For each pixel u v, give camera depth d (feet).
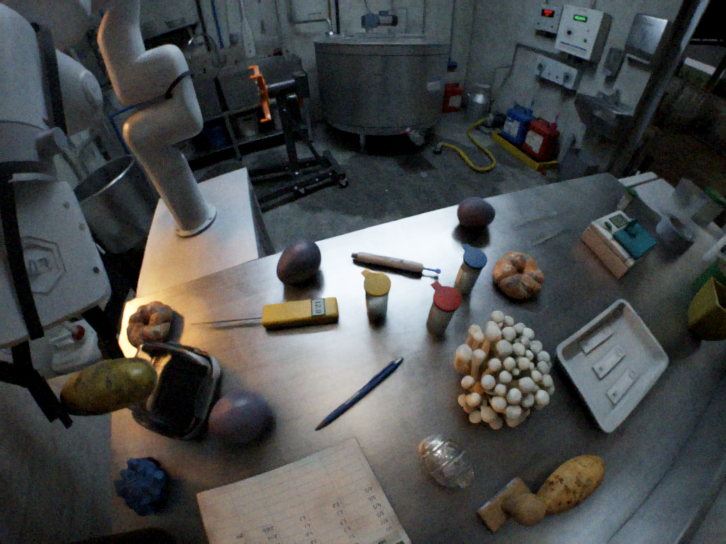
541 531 0.610
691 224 1.952
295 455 0.855
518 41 7.086
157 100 5.674
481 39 8.571
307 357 1.113
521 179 7.261
